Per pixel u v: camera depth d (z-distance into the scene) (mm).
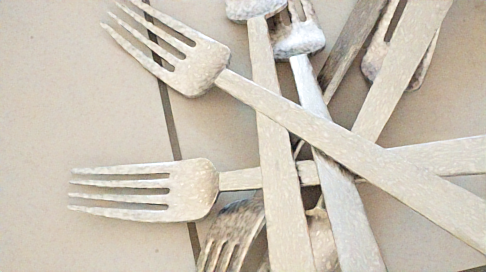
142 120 484
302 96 467
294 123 455
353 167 439
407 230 463
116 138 481
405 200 426
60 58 496
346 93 486
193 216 460
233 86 471
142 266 460
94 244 464
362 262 420
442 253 459
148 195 471
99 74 493
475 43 493
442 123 480
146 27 498
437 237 461
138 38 496
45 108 487
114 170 473
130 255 462
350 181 441
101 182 470
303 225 434
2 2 507
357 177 446
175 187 469
